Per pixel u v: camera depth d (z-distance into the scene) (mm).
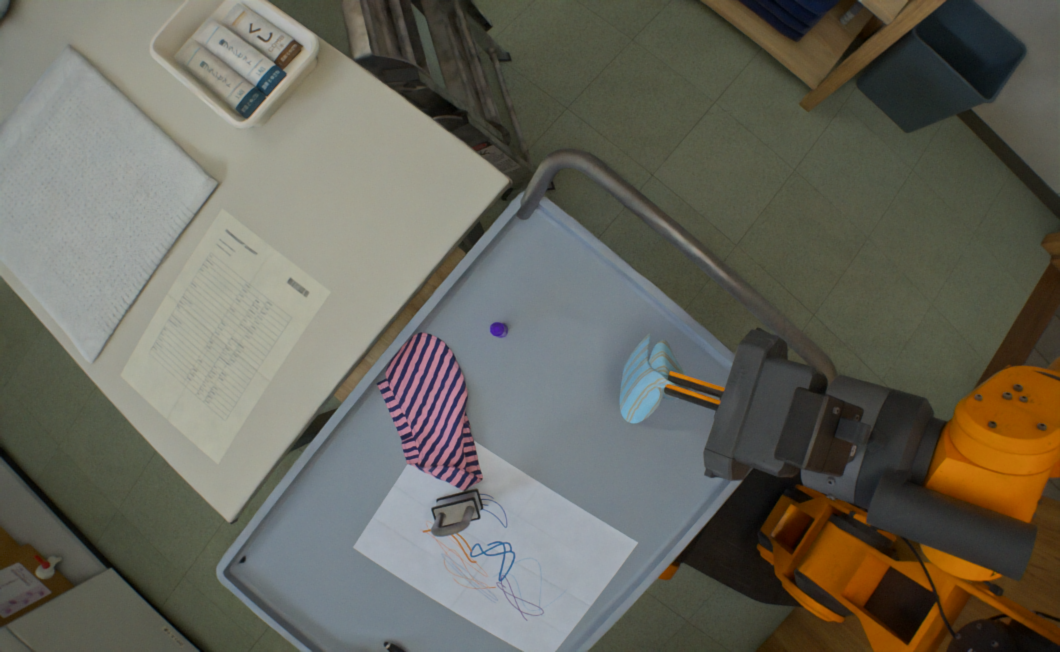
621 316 711
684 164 1552
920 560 687
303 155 746
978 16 1219
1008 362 1542
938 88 1289
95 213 738
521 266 713
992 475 280
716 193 1551
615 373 710
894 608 745
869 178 1553
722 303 1544
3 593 1257
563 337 711
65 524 1496
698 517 689
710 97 1557
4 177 738
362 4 836
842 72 1300
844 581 816
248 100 724
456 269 690
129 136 739
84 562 1424
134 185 739
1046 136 1367
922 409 333
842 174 1553
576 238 710
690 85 1558
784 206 1550
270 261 742
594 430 708
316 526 705
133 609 1375
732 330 1542
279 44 735
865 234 1549
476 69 1141
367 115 747
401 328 1303
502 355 710
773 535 1175
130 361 738
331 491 706
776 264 1546
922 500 296
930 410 338
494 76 1557
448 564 704
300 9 1562
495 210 1548
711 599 1524
